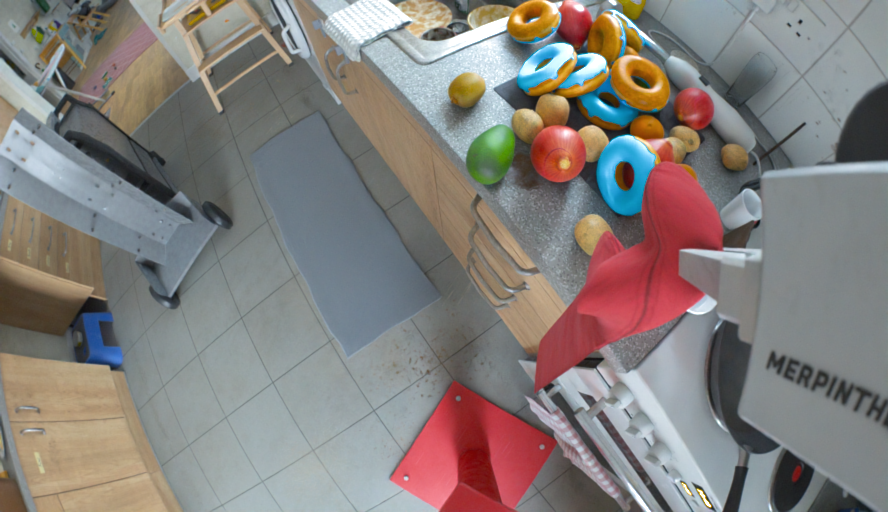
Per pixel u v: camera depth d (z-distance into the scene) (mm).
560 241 392
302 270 1303
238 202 1396
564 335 296
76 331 958
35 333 797
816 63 274
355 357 1231
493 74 459
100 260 1297
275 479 1091
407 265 1314
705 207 110
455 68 461
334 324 1252
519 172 414
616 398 404
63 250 932
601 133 386
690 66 419
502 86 451
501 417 1168
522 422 1163
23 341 675
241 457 1106
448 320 1271
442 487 1098
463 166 428
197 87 1631
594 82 382
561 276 381
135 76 1762
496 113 438
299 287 1296
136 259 1073
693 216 110
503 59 468
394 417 1177
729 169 428
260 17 1542
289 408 1172
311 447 1136
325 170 1426
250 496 1061
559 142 344
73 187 616
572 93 401
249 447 1120
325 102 1540
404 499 1094
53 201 530
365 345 1232
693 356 360
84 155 577
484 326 1266
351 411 1178
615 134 433
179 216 1153
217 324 1249
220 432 1128
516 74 460
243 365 1209
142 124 1579
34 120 321
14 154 303
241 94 1584
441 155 606
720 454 325
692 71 418
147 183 1036
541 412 884
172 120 1564
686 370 356
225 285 1294
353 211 1374
